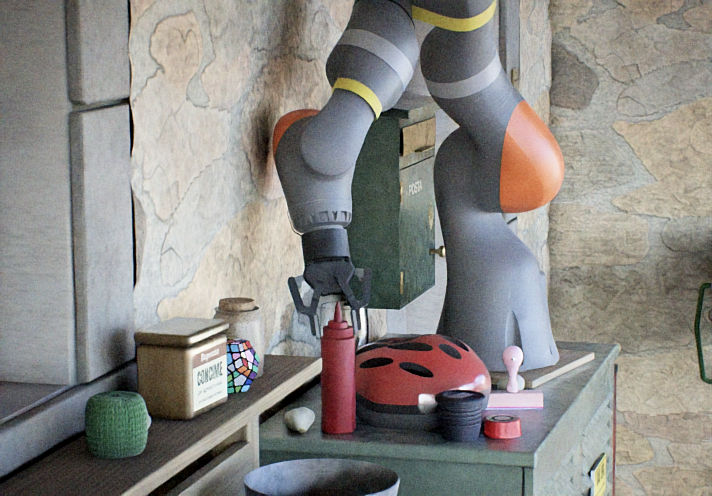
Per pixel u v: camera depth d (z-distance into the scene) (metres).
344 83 3.138
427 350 3.190
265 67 3.216
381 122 3.602
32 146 2.539
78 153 2.523
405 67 3.209
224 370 2.657
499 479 3.041
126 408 2.380
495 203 3.516
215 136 2.980
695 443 5.766
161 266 2.805
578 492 3.452
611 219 5.729
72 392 2.533
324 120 3.096
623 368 5.787
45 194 2.544
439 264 5.240
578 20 5.663
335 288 3.133
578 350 3.766
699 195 5.650
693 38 5.581
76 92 2.511
